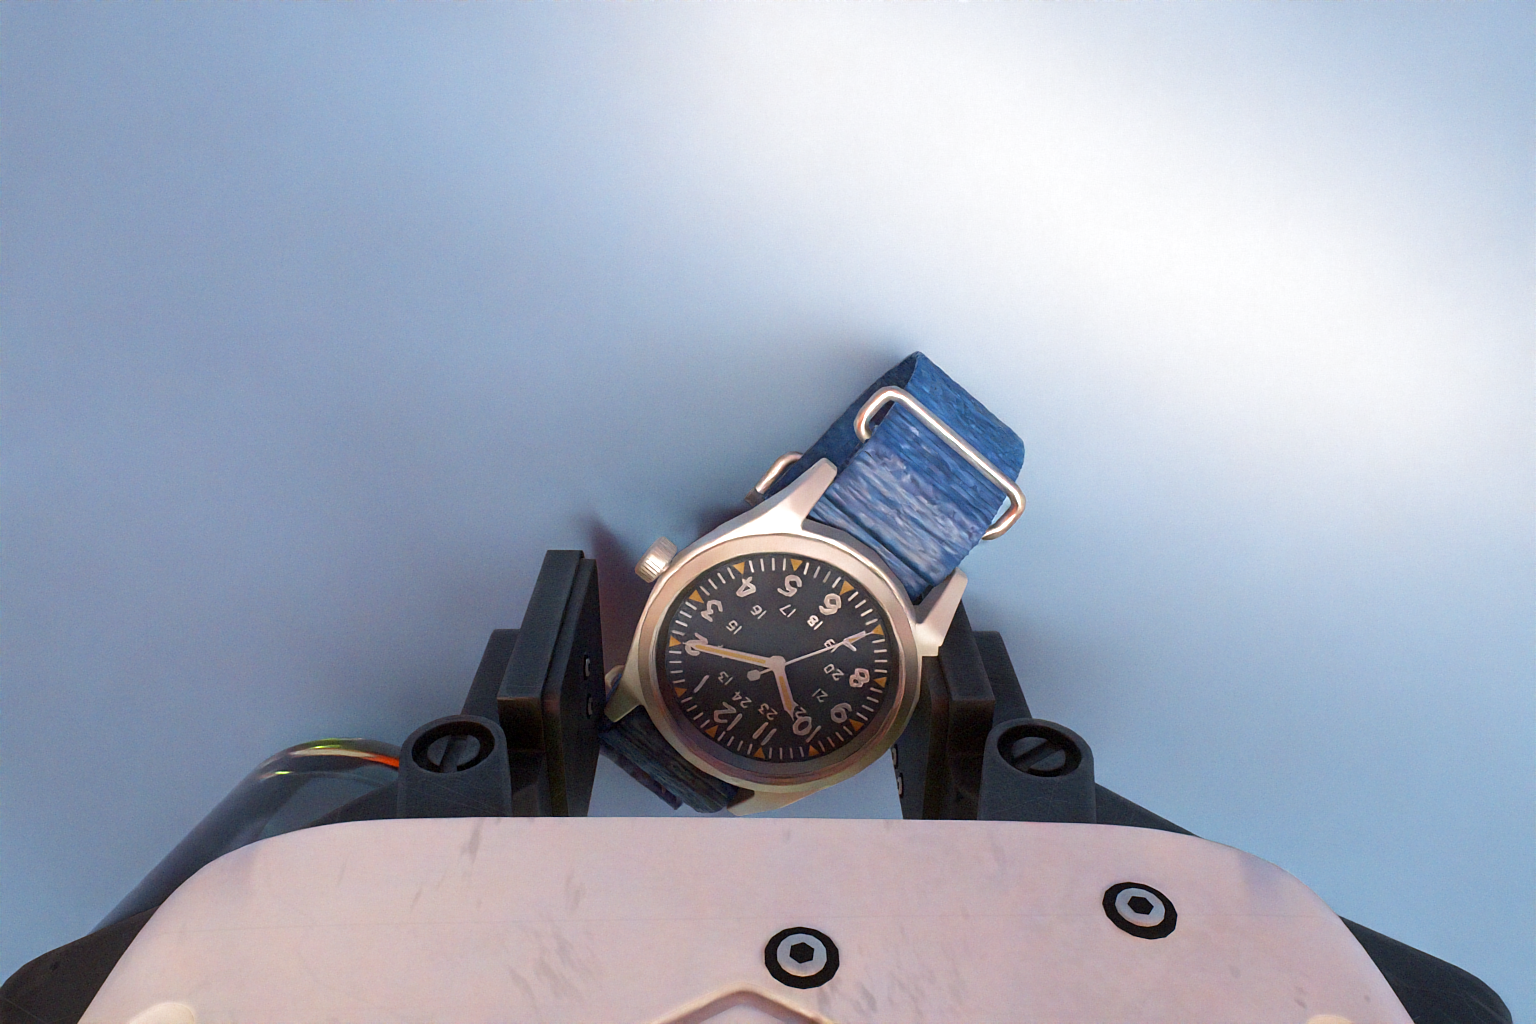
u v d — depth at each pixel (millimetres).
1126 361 172
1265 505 177
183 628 204
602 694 172
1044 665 189
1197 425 174
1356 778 189
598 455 185
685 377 180
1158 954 80
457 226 176
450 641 199
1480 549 175
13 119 178
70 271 185
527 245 176
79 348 189
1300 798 191
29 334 189
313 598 199
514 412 185
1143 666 187
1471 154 159
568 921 83
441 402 185
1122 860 89
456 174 174
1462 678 182
